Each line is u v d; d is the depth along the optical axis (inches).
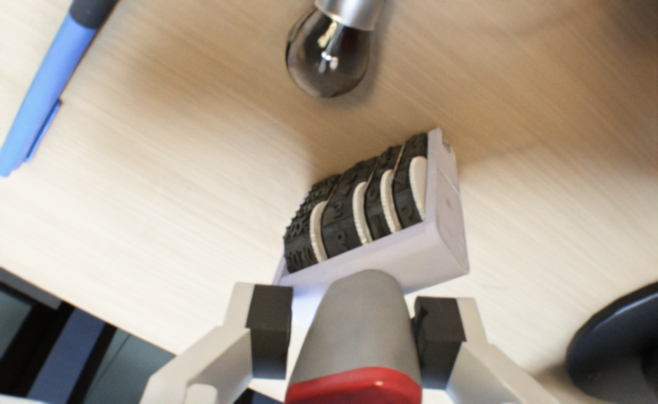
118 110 6.35
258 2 5.10
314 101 5.88
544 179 6.16
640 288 7.28
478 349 4.07
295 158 6.52
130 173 7.13
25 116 6.11
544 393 3.64
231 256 8.13
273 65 5.61
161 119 6.37
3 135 6.95
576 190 6.20
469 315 4.43
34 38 5.71
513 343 8.77
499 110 5.59
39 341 61.70
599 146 5.69
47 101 5.96
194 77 5.86
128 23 5.44
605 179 6.01
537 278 7.47
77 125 6.62
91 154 6.97
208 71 5.78
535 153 5.92
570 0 4.58
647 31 4.63
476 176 6.30
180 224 7.76
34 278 9.64
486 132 5.82
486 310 8.19
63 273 9.31
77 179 7.38
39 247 8.83
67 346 61.44
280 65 5.60
